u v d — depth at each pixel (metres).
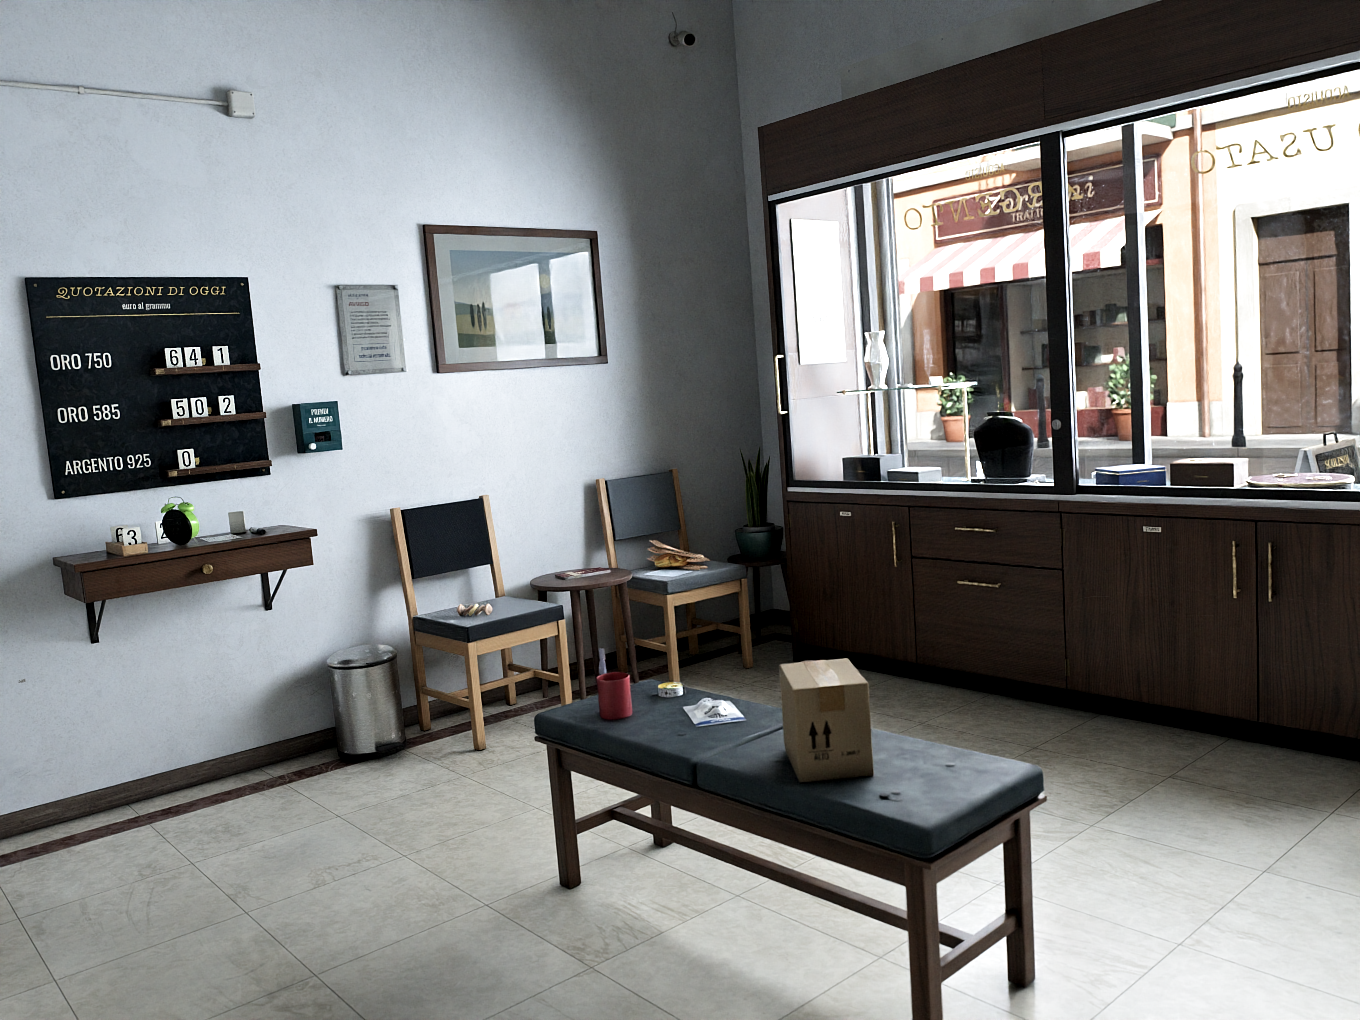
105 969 2.535
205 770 3.811
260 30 3.847
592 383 4.851
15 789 3.437
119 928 2.741
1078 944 2.332
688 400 5.221
